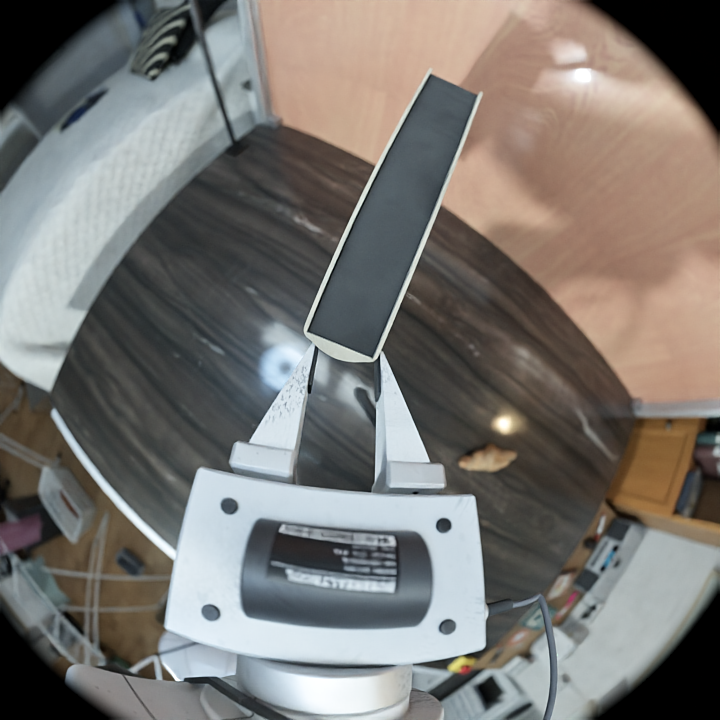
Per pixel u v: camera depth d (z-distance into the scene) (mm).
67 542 1146
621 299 508
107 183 586
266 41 392
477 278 704
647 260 363
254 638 54
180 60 601
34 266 482
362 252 158
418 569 65
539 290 720
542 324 707
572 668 402
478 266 709
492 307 698
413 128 144
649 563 497
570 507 650
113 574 1175
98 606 1076
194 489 85
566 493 655
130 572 1154
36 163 484
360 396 620
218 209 675
